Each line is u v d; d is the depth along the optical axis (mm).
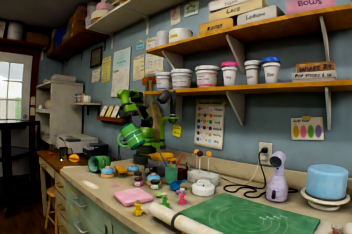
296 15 735
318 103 858
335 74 692
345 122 774
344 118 777
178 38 1226
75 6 2239
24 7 2128
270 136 1012
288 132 950
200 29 1090
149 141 1391
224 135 1197
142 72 1736
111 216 759
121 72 1955
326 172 649
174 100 1102
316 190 665
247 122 1102
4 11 2150
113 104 2047
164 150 1503
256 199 803
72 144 1926
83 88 2586
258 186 956
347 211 611
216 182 980
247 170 1068
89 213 909
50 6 2183
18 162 2722
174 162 1149
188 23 1411
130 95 1108
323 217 599
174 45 1203
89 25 1906
